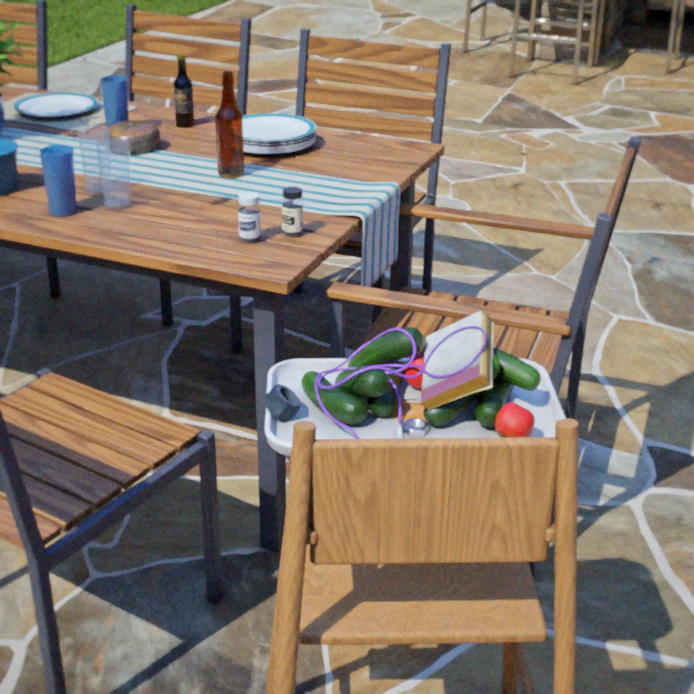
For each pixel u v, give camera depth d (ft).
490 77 21.778
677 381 11.313
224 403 10.845
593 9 21.997
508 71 22.210
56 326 12.244
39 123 10.545
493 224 9.248
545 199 15.872
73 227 8.303
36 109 10.931
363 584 5.632
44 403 7.991
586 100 20.432
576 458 4.857
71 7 27.197
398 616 5.426
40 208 8.639
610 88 21.183
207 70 12.678
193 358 11.636
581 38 22.546
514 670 7.225
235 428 10.453
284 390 5.781
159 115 10.874
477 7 23.631
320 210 8.639
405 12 27.123
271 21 26.062
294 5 27.773
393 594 5.568
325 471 4.851
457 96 20.548
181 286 13.182
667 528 9.164
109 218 8.467
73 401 8.020
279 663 5.183
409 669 7.727
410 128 11.742
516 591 5.596
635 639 8.006
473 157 17.473
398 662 7.787
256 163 9.628
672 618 8.204
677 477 9.811
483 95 20.633
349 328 12.271
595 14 22.025
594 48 23.050
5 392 10.978
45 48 13.290
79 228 8.287
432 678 7.653
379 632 5.328
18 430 7.671
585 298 7.420
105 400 8.037
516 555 5.095
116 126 9.818
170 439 7.594
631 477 9.805
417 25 25.846
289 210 8.058
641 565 8.740
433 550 5.068
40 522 6.764
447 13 27.080
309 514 4.982
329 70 11.890
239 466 9.895
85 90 20.671
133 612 8.211
